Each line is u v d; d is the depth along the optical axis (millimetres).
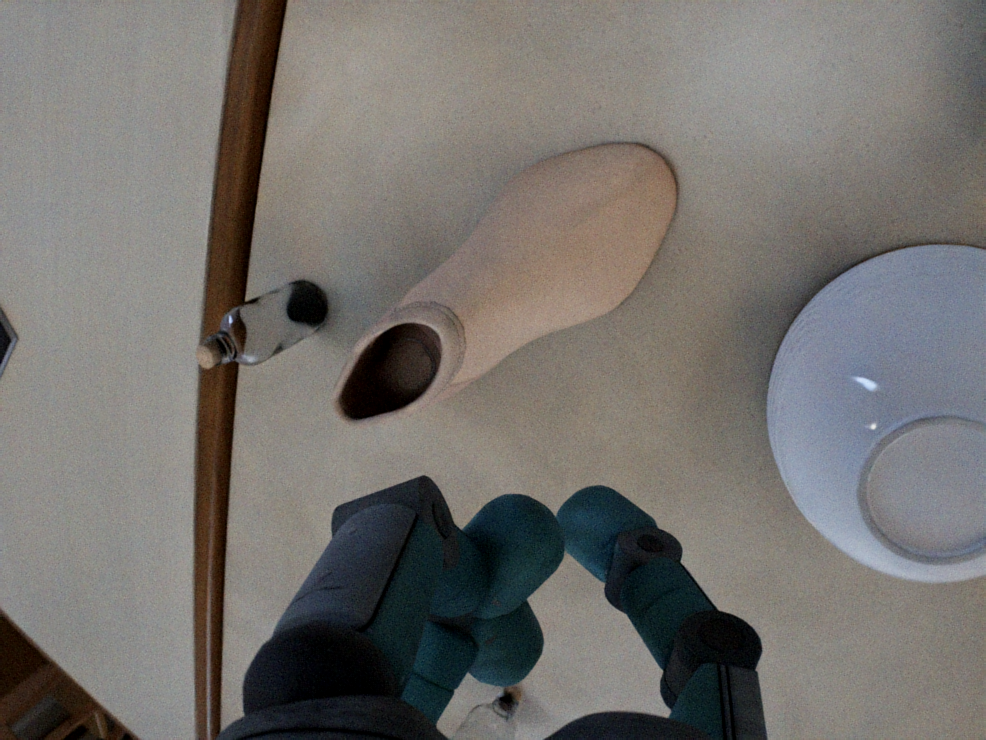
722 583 455
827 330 339
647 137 381
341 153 473
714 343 404
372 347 479
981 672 390
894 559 321
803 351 351
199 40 477
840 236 352
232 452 637
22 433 809
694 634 181
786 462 363
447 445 518
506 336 393
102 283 623
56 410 745
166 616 791
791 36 329
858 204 342
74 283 645
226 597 733
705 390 416
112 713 1020
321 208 496
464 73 414
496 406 487
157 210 555
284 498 625
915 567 317
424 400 413
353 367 441
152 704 921
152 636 832
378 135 455
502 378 477
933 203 325
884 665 420
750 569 442
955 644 393
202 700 835
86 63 539
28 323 713
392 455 546
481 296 374
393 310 413
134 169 552
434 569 147
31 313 703
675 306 407
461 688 611
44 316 692
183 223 546
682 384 421
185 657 809
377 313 505
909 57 306
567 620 526
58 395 731
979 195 313
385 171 462
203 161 514
